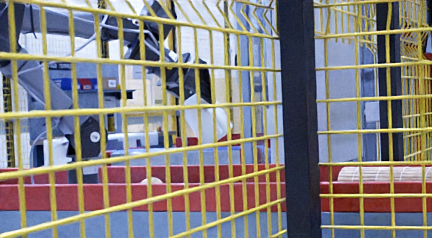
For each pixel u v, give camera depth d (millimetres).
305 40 1389
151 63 1002
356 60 1409
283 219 1536
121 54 954
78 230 1695
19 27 1771
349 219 1491
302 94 1389
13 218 1750
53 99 1817
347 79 2386
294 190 1406
